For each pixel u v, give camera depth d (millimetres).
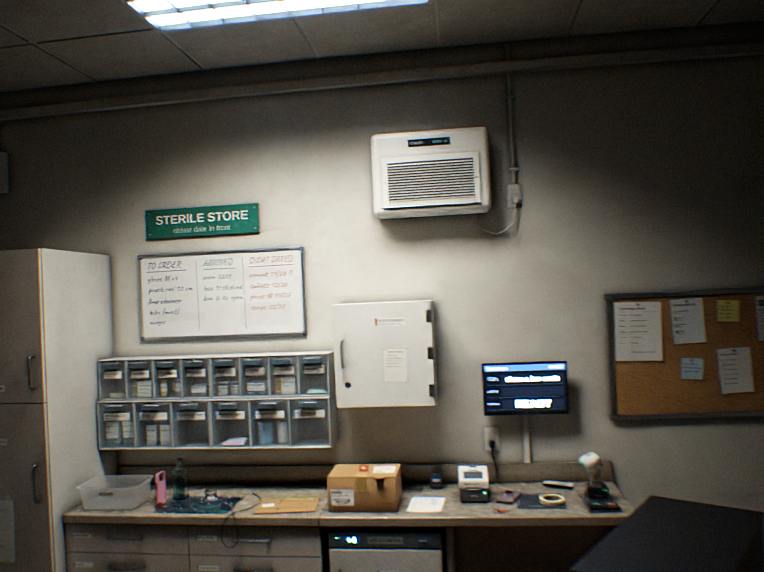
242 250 3195
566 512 2553
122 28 2689
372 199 3128
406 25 2805
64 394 2859
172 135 3268
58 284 2855
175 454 3244
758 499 2877
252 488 3086
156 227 3258
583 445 2983
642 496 2944
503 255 3042
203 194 3242
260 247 3199
